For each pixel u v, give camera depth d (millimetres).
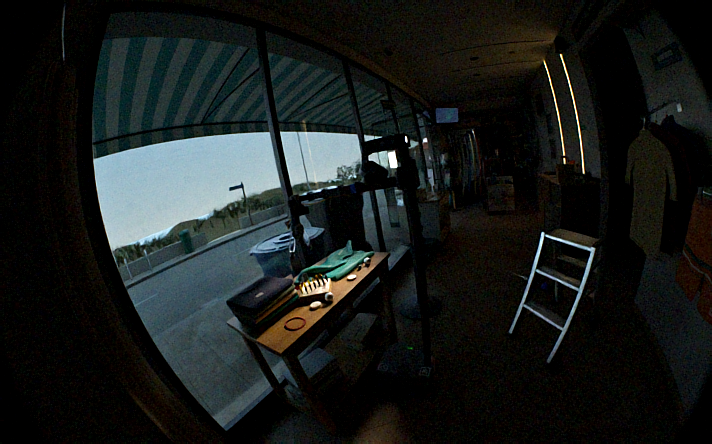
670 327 370
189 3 596
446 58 2559
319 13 1345
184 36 827
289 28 1322
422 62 2706
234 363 1640
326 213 3006
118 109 1095
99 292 402
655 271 645
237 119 2750
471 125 5259
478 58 2478
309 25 1501
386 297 1517
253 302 838
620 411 385
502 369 1121
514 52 2078
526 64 2431
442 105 5419
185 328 2257
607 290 1259
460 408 970
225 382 1408
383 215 6461
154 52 884
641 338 639
